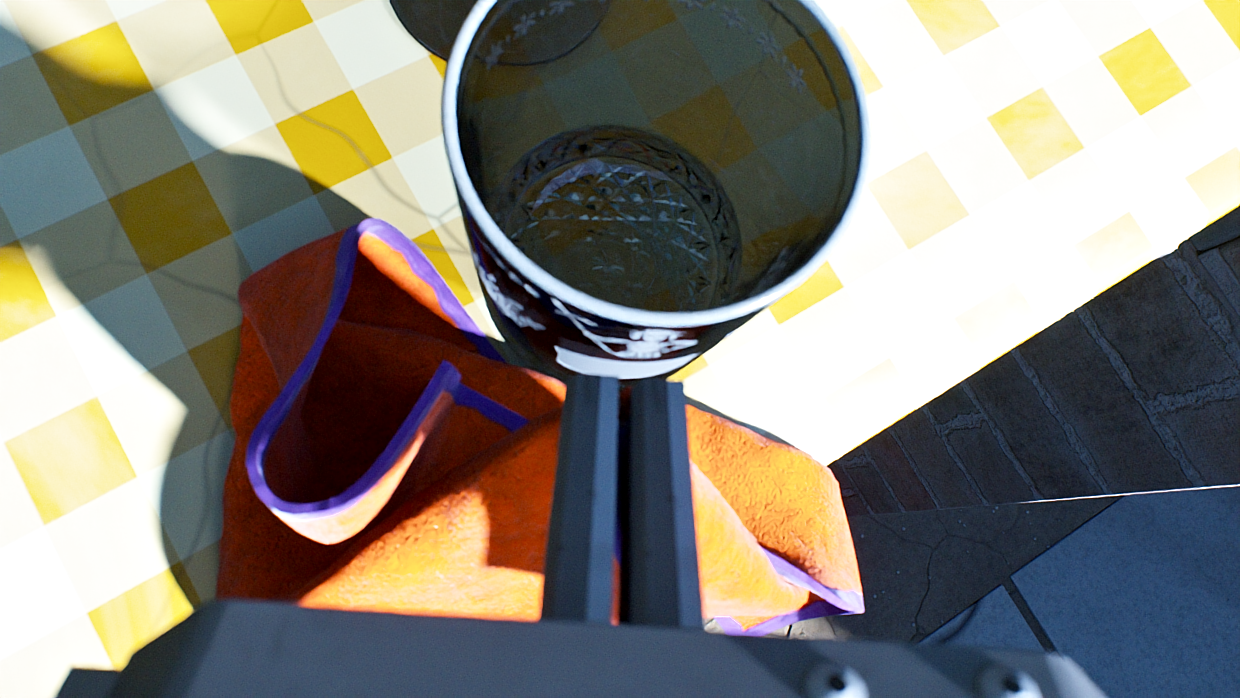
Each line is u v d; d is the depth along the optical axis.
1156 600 1.041
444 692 0.084
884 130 0.279
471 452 0.225
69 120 0.246
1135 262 0.282
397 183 0.255
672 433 0.136
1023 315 0.271
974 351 0.266
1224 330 0.430
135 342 0.236
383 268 0.243
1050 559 1.035
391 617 0.090
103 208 0.242
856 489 0.949
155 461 0.230
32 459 0.226
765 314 0.260
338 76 0.259
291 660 0.085
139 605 0.222
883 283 0.267
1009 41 0.292
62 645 0.218
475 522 0.187
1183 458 0.497
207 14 0.258
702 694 0.086
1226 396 0.449
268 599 0.204
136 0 0.257
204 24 0.258
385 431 0.232
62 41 0.251
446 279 0.250
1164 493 1.072
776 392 0.255
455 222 0.254
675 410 0.142
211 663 0.084
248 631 0.087
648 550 0.114
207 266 0.242
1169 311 0.454
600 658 0.088
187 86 0.253
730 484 0.239
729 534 0.192
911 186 0.276
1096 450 0.561
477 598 0.210
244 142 0.251
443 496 0.187
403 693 0.083
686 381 0.253
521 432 0.179
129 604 0.222
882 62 0.284
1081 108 0.290
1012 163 0.282
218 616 0.088
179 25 0.257
